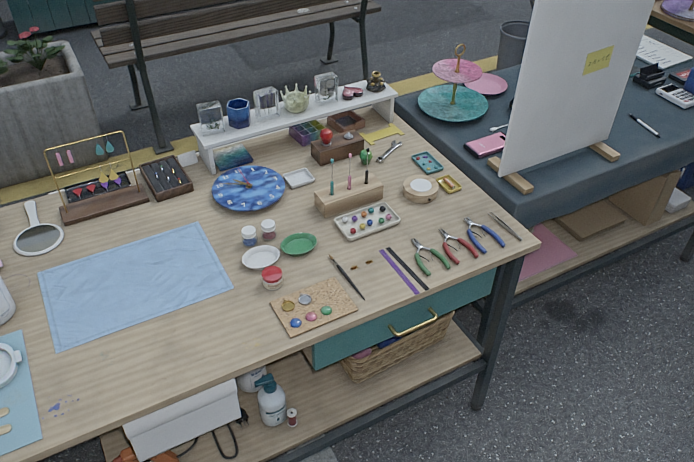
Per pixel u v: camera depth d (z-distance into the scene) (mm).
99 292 1353
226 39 2998
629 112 1951
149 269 1407
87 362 1215
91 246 1463
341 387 1727
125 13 2640
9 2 3776
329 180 1668
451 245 1481
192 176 1674
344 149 1722
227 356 1230
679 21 2539
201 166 1709
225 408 1319
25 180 2844
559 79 1531
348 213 1544
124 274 1394
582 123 1692
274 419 1608
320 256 1447
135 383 1180
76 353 1231
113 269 1405
